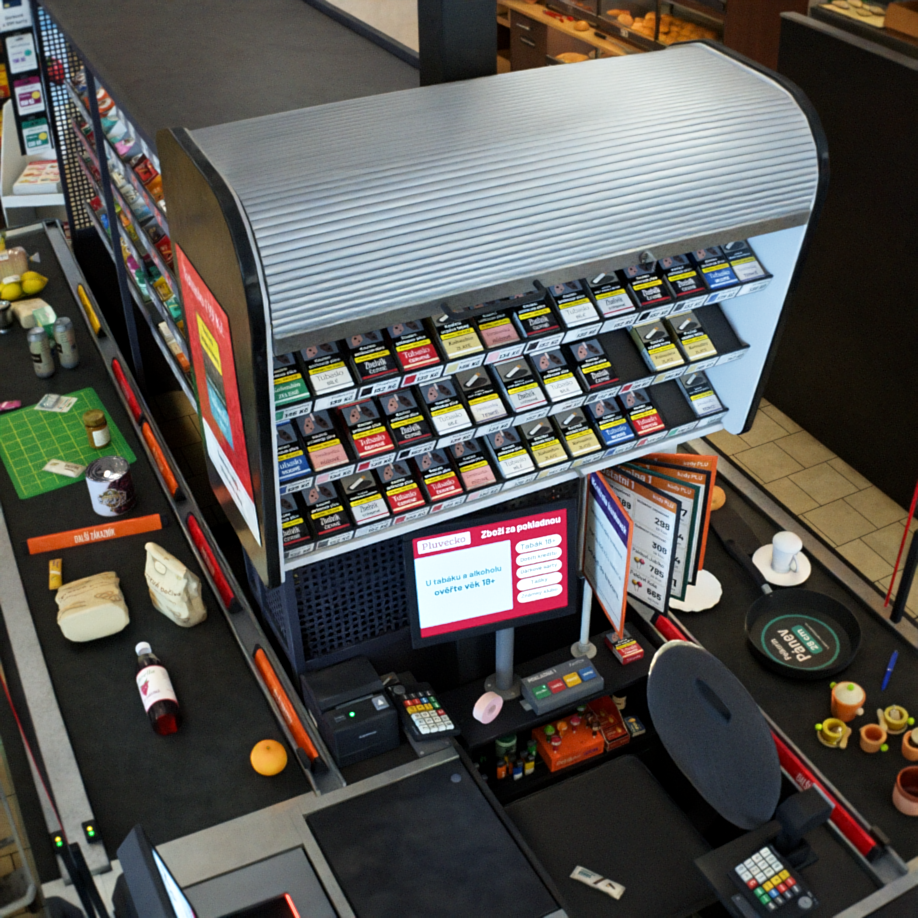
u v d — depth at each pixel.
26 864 2.955
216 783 2.423
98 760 2.469
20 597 2.871
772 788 2.286
